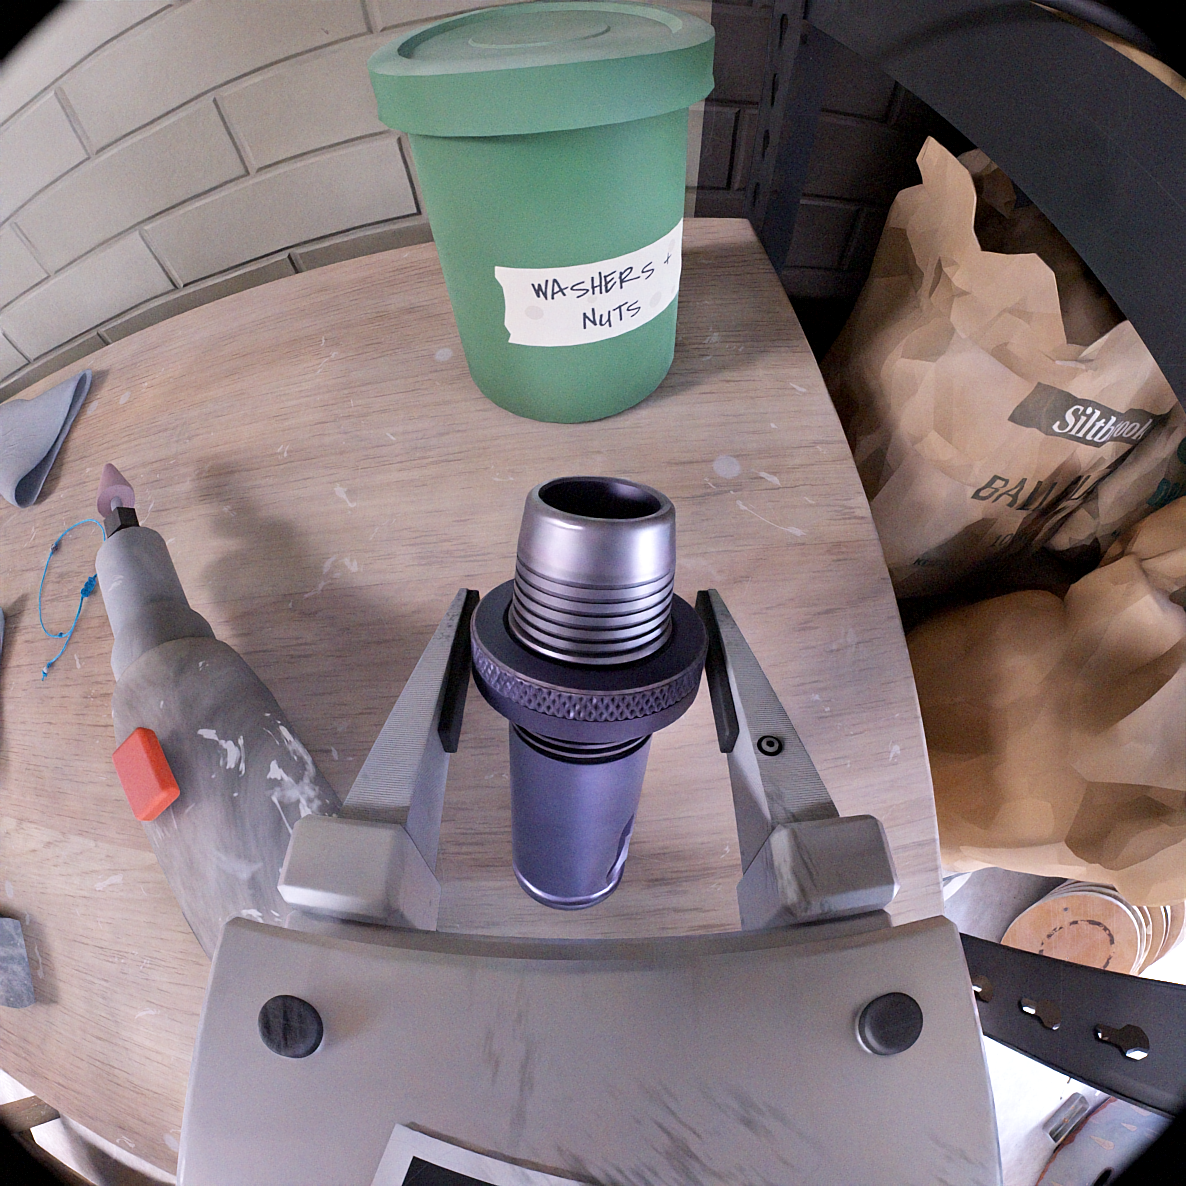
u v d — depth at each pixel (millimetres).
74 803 176
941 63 97
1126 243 67
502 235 142
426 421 234
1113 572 186
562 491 89
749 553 205
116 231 268
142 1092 125
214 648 156
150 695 131
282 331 267
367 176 299
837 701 184
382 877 55
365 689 193
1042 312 167
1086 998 80
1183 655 141
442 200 139
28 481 246
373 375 247
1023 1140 570
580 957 52
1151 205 55
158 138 215
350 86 231
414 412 237
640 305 176
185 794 119
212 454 238
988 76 83
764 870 61
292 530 218
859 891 53
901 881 159
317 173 286
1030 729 213
